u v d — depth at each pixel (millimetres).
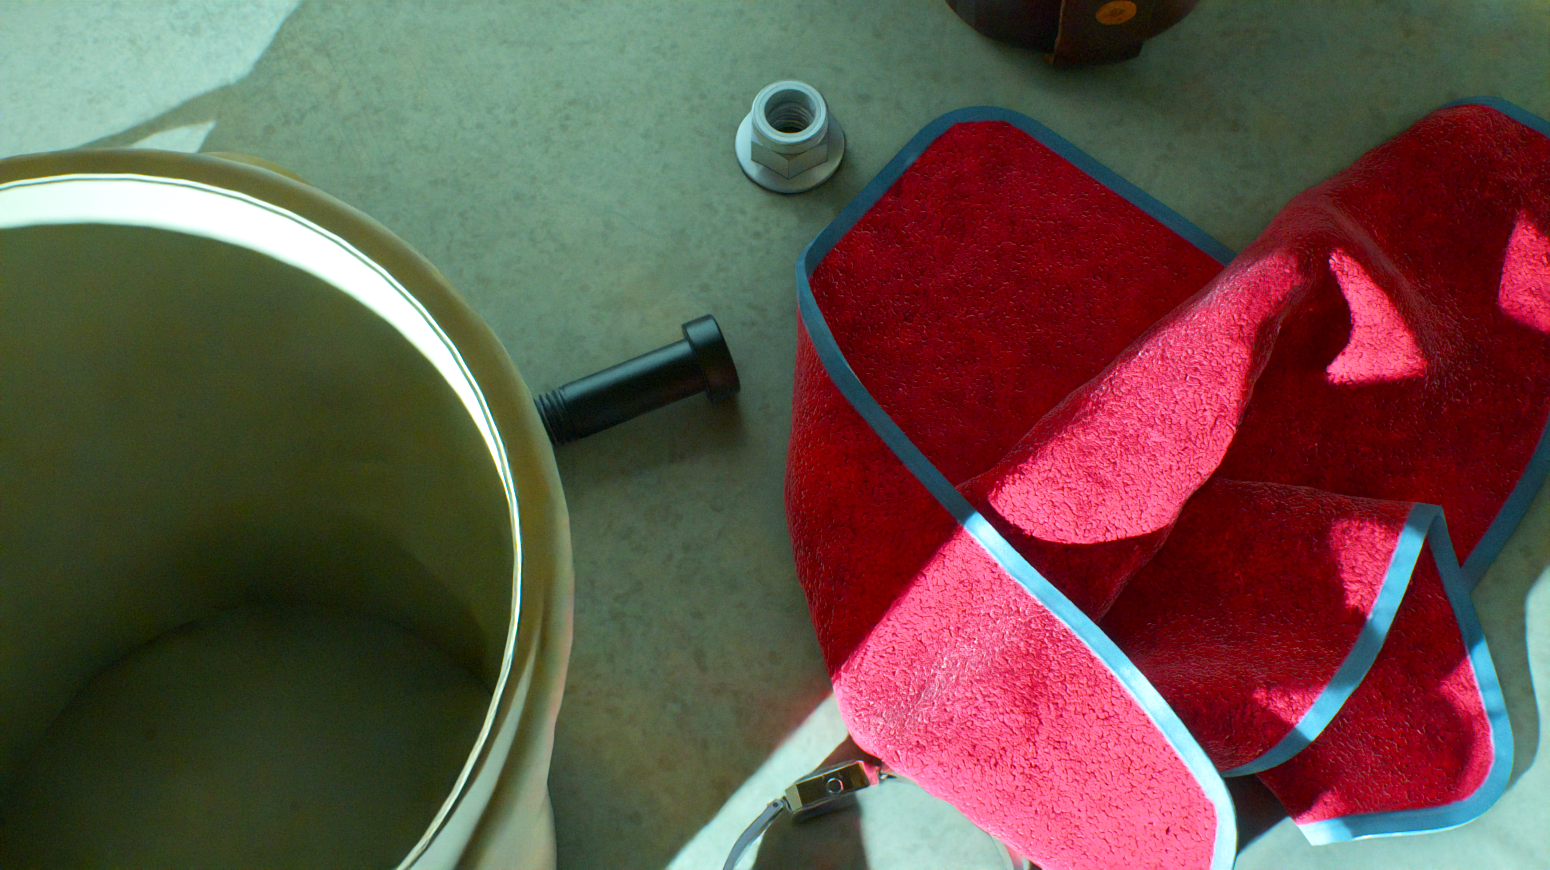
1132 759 474
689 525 529
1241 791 502
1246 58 579
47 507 450
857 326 545
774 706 511
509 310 552
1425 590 516
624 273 556
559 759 507
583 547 527
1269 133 570
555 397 528
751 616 520
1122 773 475
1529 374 539
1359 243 528
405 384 400
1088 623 483
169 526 472
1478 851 496
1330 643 491
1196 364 507
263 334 413
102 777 500
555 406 526
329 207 369
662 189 565
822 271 546
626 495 532
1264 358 511
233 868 491
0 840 494
